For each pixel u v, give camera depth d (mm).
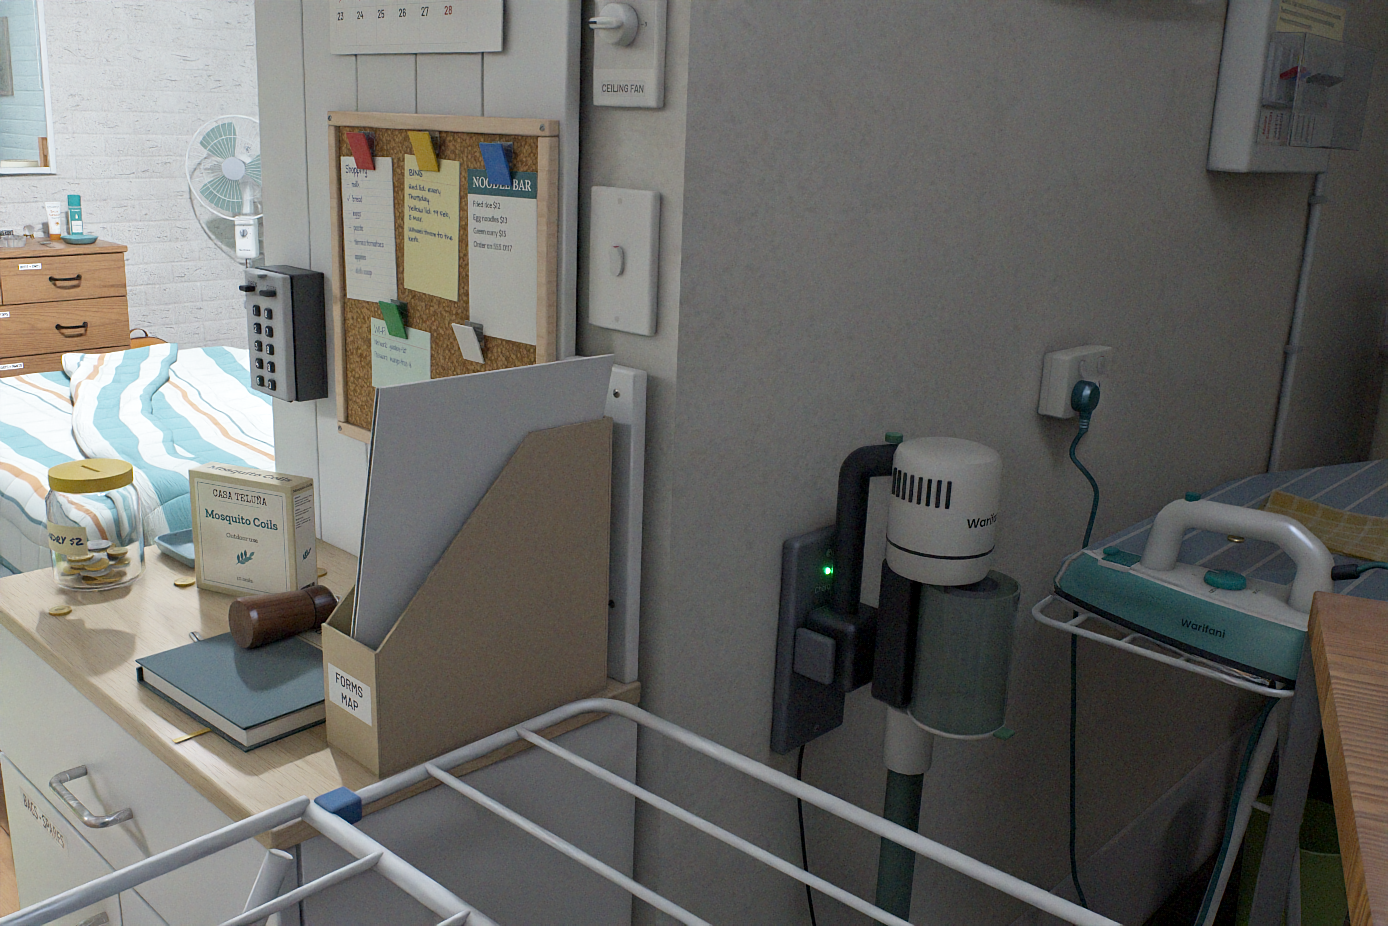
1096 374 1503
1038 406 1484
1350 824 675
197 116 5075
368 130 1192
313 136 1276
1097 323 1553
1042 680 1661
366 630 914
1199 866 2359
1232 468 2033
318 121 1265
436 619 917
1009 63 1277
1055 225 1420
